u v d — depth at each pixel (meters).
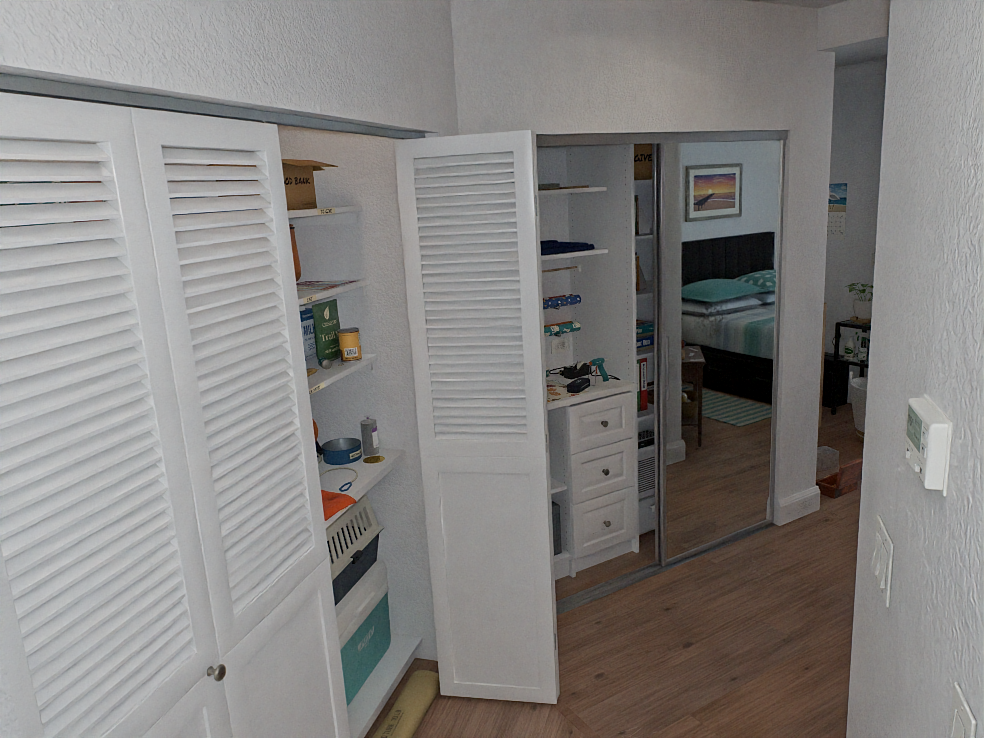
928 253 1.038
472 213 2.309
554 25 2.738
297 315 1.714
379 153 2.543
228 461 1.498
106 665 1.202
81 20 1.072
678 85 3.092
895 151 1.244
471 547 2.592
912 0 1.144
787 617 3.129
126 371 1.242
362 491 2.460
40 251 1.084
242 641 1.530
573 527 3.477
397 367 2.719
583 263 3.724
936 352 0.994
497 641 2.662
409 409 2.746
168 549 1.333
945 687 0.937
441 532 2.593
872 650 1.376
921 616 1.050
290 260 1.683
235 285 1.498
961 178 0.899
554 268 3.779
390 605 2.985
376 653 2.787
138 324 1.249
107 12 1.117
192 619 1.383
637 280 3.684
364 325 2.718
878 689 1.321
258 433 1.585
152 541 1.297
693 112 3.160
